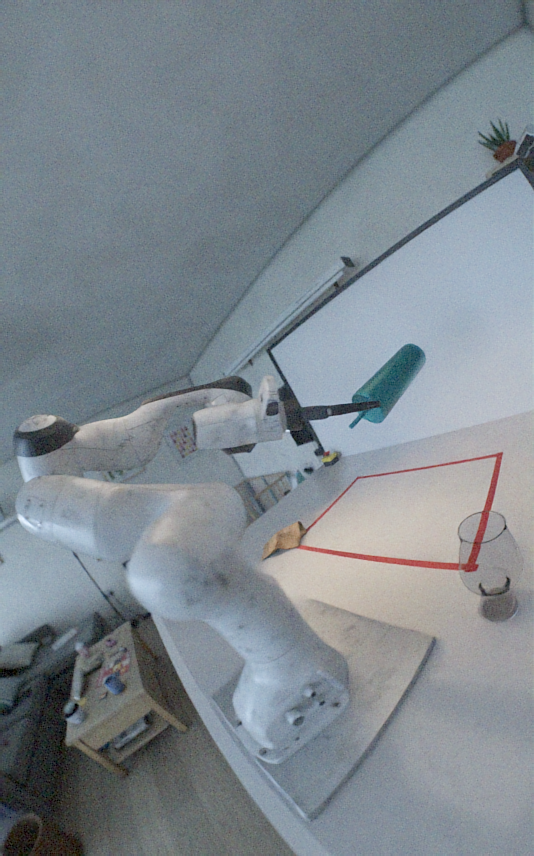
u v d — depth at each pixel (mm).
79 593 2435
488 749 152
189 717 1148
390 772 184
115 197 741
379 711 265
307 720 290
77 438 434
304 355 1455
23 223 583
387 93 640
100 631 2040
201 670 510
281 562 844
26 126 309
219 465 3780
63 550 2460
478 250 671
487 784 118
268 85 526
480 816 91
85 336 1502
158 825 504
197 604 219
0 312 846
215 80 453
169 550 222
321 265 1650
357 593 545
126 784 726
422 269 841
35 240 681
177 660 577
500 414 873
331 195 1329
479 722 188
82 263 956
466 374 912
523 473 551
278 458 3114
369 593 526
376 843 108
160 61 329
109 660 1352
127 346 1994
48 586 2260
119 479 2993
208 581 225
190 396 564
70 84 275
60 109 325
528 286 614
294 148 884
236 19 265
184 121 568
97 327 1503
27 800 411
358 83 577
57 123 357
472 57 406
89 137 458
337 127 812
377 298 1025
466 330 838
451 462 833
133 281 1313
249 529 1276
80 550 293
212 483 404
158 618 834
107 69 287
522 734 144
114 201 756
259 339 2133
